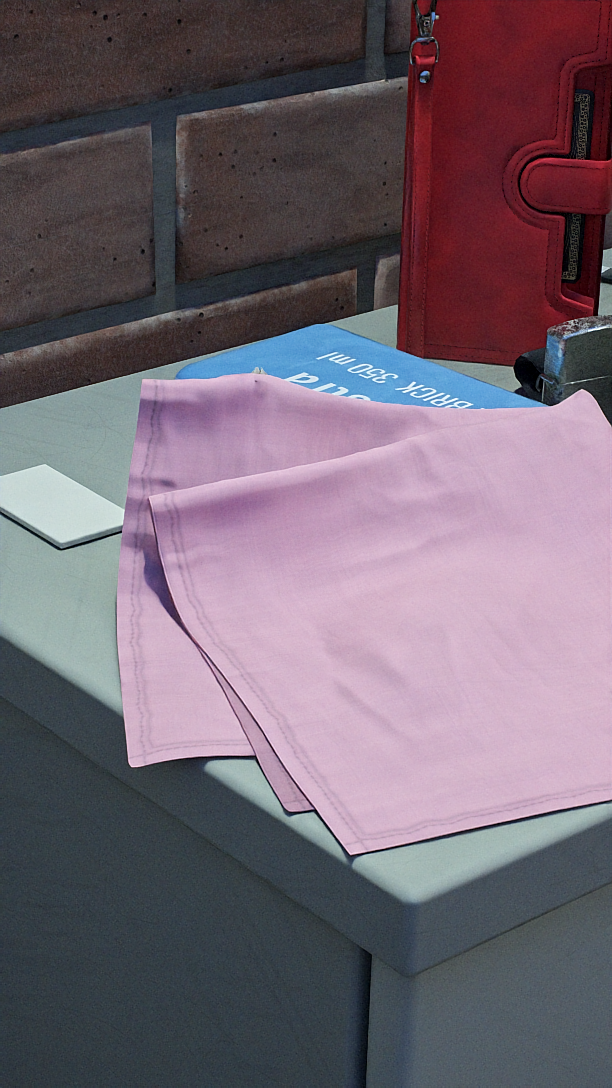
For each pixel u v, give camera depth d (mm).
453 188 1082
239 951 824
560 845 763
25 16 1016
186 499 877
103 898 884
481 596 864
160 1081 886
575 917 802
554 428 932
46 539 935
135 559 886
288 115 1122
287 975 805
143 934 869
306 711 813
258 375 887
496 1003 790
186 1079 871
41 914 923
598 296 1111
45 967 931
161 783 816
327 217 1158
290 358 1019
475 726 807
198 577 879
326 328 1051
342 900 753
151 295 1112
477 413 936
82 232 1073
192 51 1076
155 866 851
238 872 812
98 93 1052
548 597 881
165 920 855
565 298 1094
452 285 1100
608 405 1013
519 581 884
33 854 916
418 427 927
